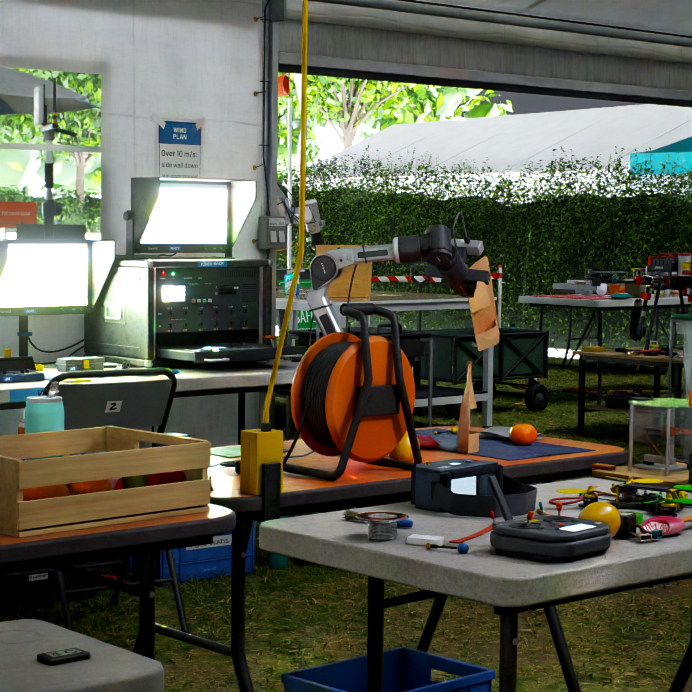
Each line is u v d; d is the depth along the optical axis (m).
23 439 3.143
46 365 6.057
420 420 11.038
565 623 5.481
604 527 2.715
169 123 6.578
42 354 6.284
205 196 6.255
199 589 5.895
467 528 2.936
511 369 11.401
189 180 6.235
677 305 12.459
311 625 5.409
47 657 2.284
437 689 3.908
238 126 6.805
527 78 7.852
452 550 2.737
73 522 2.872
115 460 2.925
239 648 3.421
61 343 6.337
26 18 6.159
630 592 5.956
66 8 6.267
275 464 3.269
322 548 2.826
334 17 6.999
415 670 4.215
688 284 10.165
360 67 7.185
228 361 5.872
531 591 2.547
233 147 6.795
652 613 5.638
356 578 6.130
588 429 10.671
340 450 3.487
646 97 8.435
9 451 3.123
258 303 6.261
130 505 2.953
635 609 5.694
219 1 6.711
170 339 6.453
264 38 6.847
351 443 3.448
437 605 4.284
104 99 6.386
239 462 3.511
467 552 2.722
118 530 2.880
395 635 5.293
